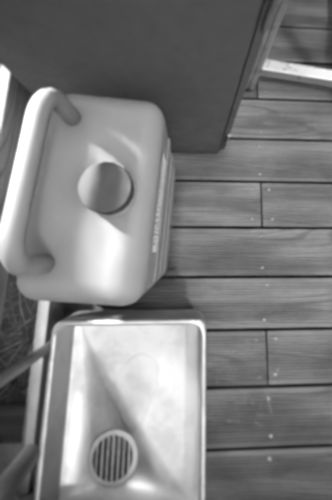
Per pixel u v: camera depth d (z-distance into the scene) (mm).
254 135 995
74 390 685
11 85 575
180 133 802
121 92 593
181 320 642
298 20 1107
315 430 815
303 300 889
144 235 442
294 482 786
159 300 863
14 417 1098
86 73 529
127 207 436
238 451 793
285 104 1028
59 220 427
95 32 429
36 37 440
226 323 861
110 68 515
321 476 793
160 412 686
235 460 788
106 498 644
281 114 1018
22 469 290
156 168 474
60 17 402
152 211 461
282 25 1098
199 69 517
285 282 897
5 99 560
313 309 885
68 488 643
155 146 474
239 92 594
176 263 888
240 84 565
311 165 985
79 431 668
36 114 351
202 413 605
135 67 511
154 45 456
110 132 461
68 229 425
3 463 892
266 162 977
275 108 1022
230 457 789
